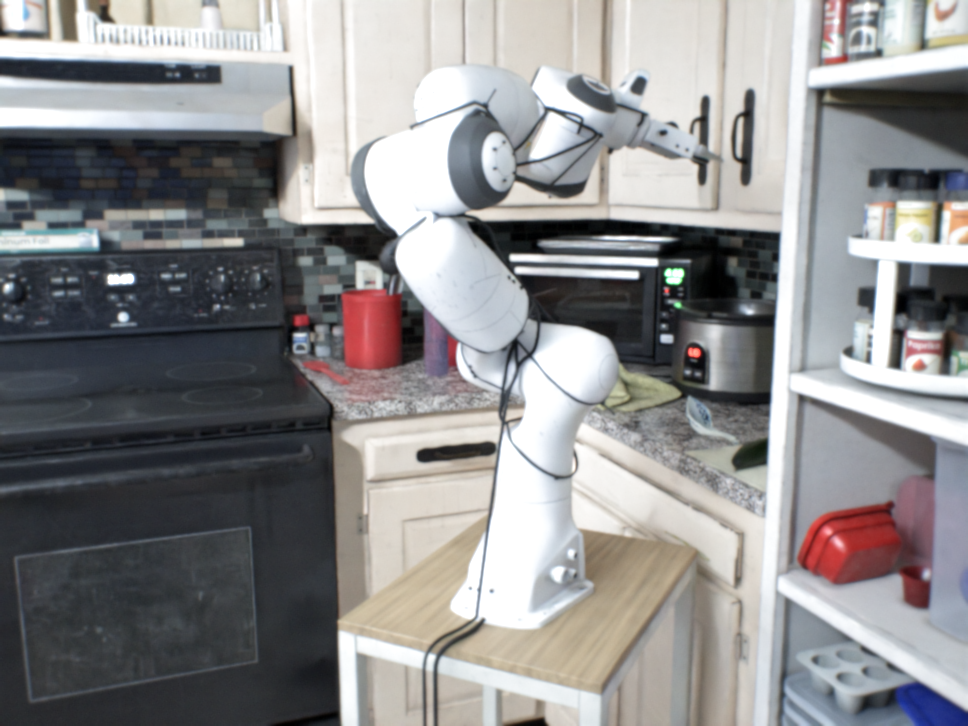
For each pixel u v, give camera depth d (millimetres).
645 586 1378
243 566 1872
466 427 2077
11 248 2175
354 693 1284
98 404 1878
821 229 1296
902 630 1198
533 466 1302
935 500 1188
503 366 1298
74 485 1669
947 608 1259
